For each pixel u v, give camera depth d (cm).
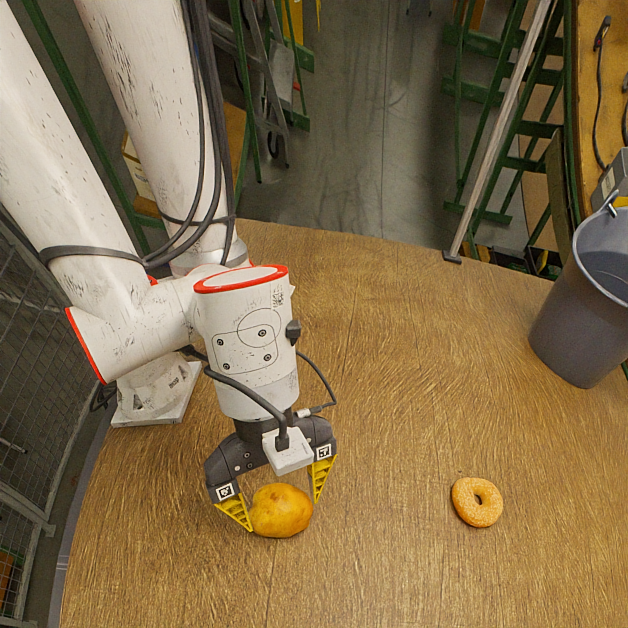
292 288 68.3
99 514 51.0
